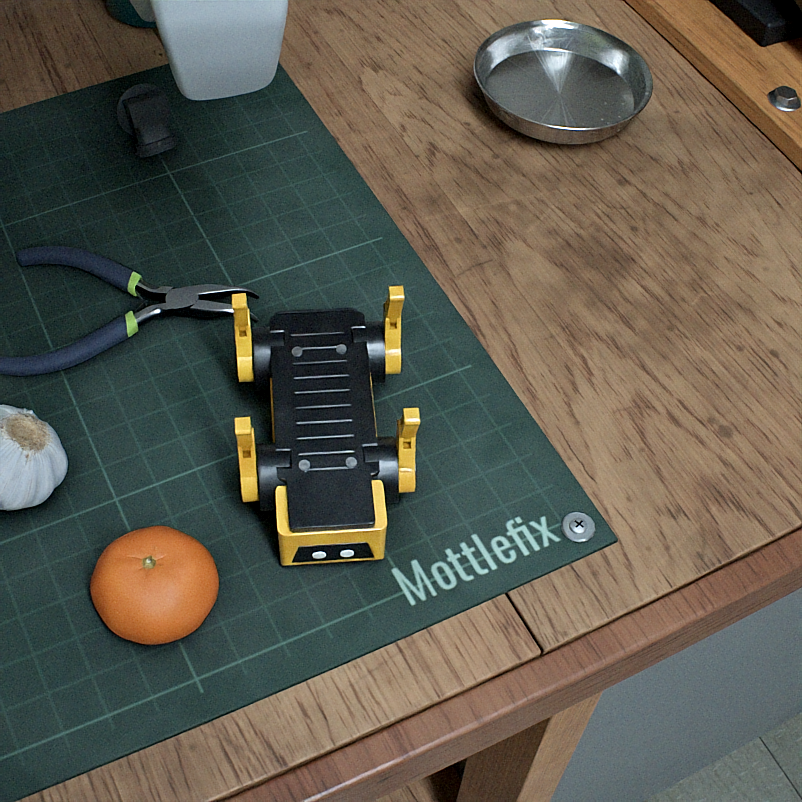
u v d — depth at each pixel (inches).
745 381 24.15
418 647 20.24
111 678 19.42
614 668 20.67
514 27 29.24
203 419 22.73
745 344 24.76
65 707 19.05
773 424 23.52
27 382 23.04
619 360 24.31
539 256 25.97
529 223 26.57
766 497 22.45
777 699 47.57
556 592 21.02
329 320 21.89
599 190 27.37
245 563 20.90
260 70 17.92
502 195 27.08
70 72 29.13
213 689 19.43
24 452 20.08
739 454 23.03
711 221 26.97
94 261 24.52
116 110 28.09
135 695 19.27
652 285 25.63
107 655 19.67
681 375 24.16
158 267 25.04
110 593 18.96
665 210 27.09
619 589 21.11
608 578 21.23
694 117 29.24
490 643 20.35
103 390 23.02
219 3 16.30
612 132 27.65
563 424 23.25
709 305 25.37
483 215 26.65
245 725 19.21
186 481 21.86
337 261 25.39
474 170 27.54
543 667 20.15
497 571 21.07
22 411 20.77
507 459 22.54
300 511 19.71
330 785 18.69
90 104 28.20
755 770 55.72
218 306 23.92
